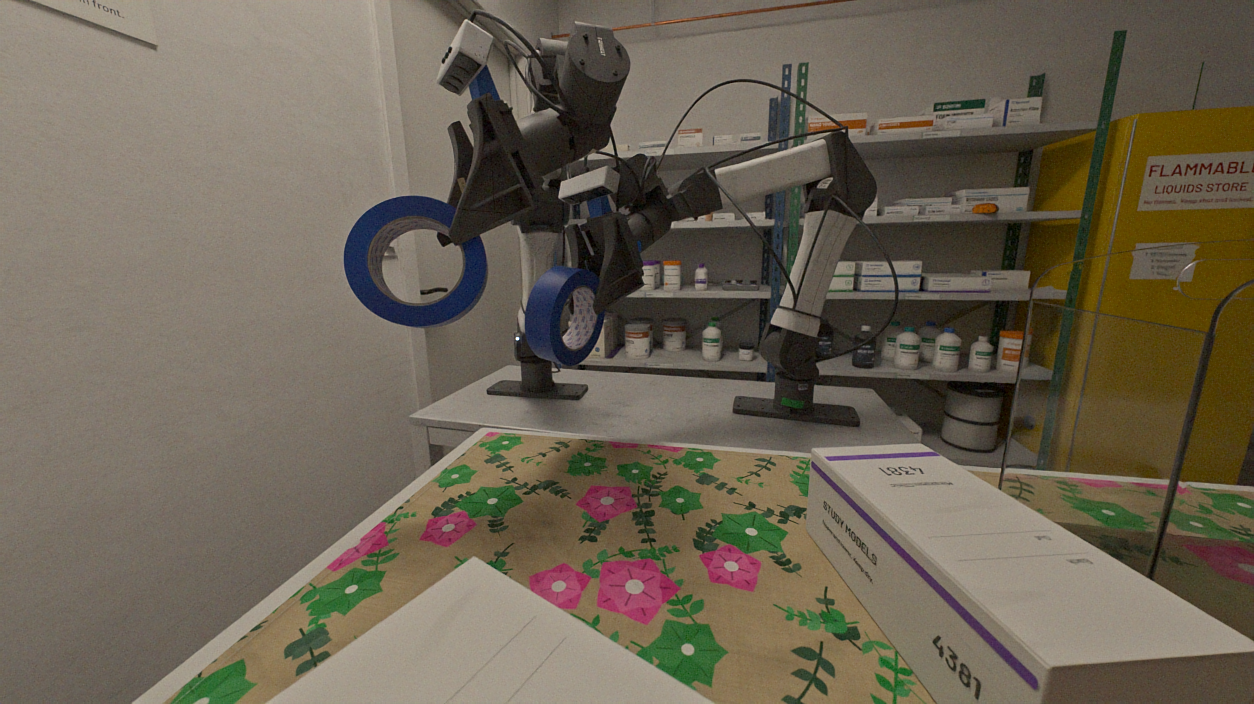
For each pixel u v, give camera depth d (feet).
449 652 0.623
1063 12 6.539
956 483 1.035
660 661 0.883
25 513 1.903
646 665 0.599
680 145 6.748
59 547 2.006
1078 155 6.179
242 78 2.729
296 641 0.943
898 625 0.887
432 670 0.597
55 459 1.987
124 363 2.212
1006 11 6.679
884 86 7.201
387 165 3.954
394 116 3.971
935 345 6.658
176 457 2.439
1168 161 5.348
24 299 1.885
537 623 0.669
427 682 0.581
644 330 7.503
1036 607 0.682
